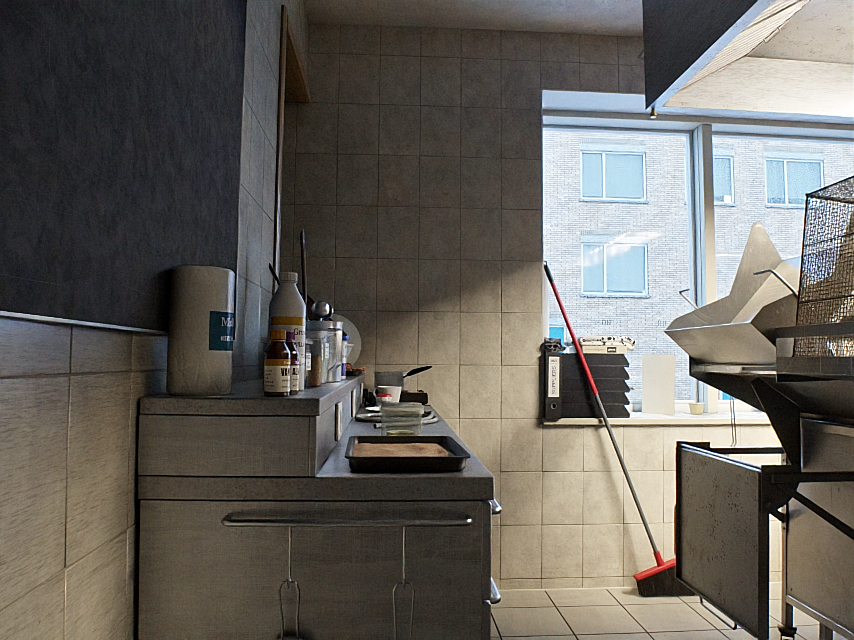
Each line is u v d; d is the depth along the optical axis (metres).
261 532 1.060
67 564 0.824
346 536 1.067
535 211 3.153
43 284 0.724
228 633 1.046
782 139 3.658
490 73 3.183
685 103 2.417
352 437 1.379
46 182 0.726
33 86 0.692
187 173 1.241
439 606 1.069
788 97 2.492
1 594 0.676
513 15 3.059
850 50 2.404
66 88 0.765
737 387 2.316
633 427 3.116
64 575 0.819
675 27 2.184
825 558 2.047
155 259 1.079
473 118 3.164
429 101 3.156
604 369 3.119
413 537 1.073
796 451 2.192
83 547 0.869
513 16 3.068
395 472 1.116
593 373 3.115
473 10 3.020
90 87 0.827
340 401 1.500
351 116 3.129
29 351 0.735
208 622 1.046
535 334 3.116
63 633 0.814
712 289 3.450
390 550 1.070
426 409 2.538
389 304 3.084
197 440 1.059
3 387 0.684
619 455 3.030
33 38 0.688
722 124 3.503
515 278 3.127
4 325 0.685
